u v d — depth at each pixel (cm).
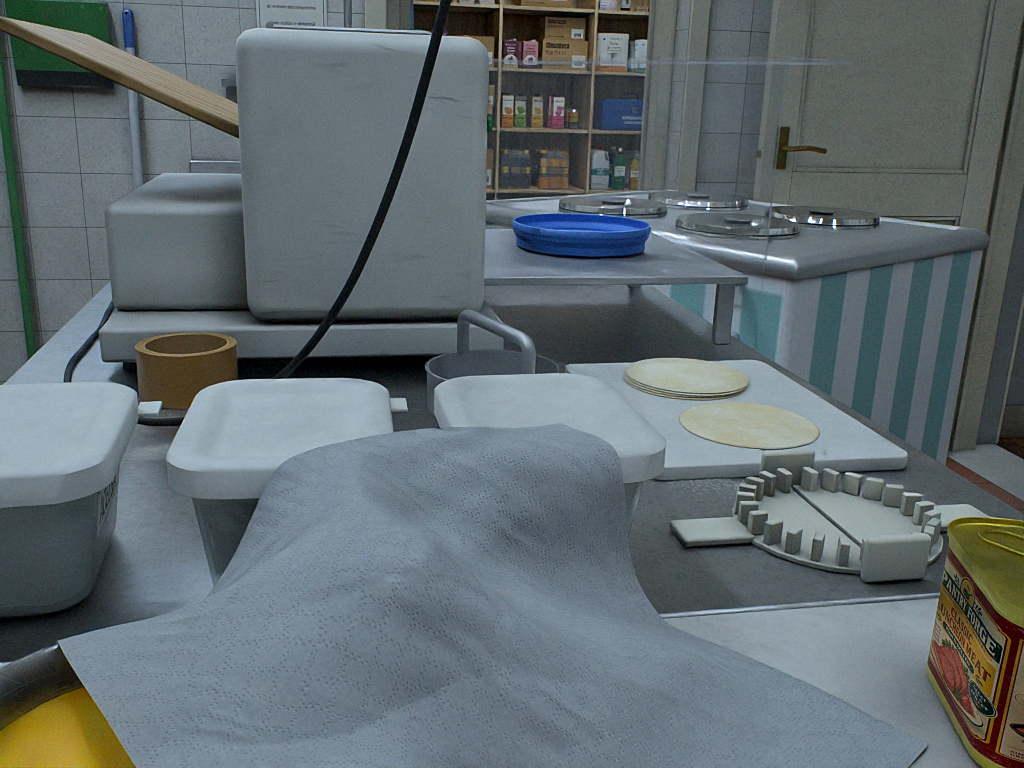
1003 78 297.5
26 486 48.7
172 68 267.6
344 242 95.6
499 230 142.0
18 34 91.3
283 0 267.5
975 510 69.5
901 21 286.0
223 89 271.6
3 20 90.7
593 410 62.4
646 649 46.4
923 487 74.9
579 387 67.0
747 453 77.4
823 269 167.2
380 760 35.0
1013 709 41.6
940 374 207.7
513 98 593.5
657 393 91.4
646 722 42.4
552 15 616.1
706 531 64.8
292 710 35.6
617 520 54.3
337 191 94.0
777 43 278.4
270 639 37.4
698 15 289.0
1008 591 42.4
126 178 273.7
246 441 55.1
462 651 39.8
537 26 622.0
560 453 53.3
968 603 45.0
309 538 42.1
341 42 90.4
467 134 94.8
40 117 265.0
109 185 273.4
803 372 172.1
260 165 92.0
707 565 61.4
